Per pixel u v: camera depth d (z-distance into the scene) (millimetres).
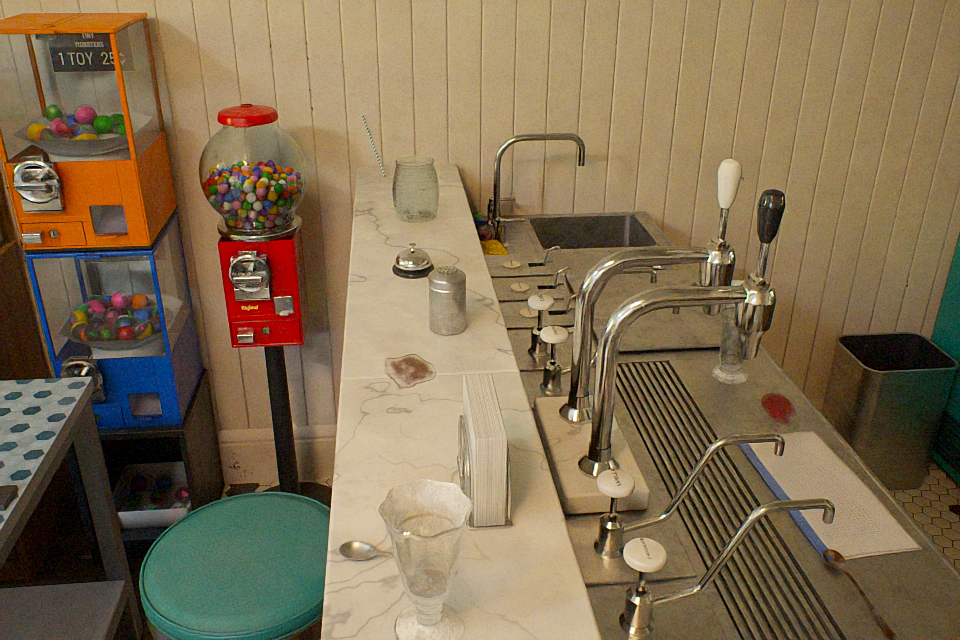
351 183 2414
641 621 967
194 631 1288
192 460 2371
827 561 1176
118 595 2028
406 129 2362
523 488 1072
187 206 2393
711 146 2477
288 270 2173
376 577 929
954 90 2481
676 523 1158
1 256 2253
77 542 2538
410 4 2220
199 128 2302
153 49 2202
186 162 2338
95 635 1916
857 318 2789
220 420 2707
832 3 2333
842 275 2712
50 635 1916
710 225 2587
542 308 1522
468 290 1622
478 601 898
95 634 1919
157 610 1329
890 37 2391
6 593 2032
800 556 1194
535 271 1941
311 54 2249
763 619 1149
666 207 2546
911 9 2363
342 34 2235
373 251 1802
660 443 1524
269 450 2754
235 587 1356
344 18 2218
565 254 2223
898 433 2674
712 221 2582
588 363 1287
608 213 2521
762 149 2499
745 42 2355
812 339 2807
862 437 2670
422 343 1425
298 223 2196
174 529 1491
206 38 2204
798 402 1565
